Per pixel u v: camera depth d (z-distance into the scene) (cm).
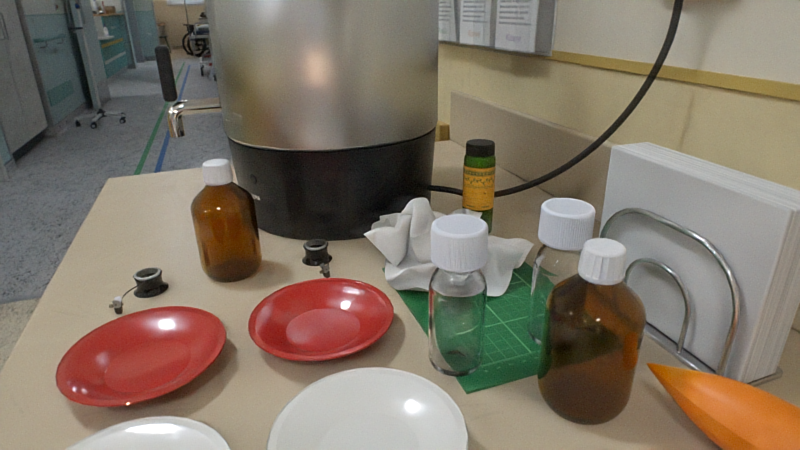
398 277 44.2
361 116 49.0
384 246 48.1
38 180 362.5
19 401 32.5
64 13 574.2
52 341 38.6
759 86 39.3
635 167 37.9
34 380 34.5
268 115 49.0
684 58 45.8
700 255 33.5
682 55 46.0
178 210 63.6
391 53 48.3
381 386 31.8
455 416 28.9
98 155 421.9
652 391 32.7
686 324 34.7
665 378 29.5
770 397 26.1
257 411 31.7
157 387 32.8
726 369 32.8
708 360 34.1
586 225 32.7
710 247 31.9
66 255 52.4
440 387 33.5
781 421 24.8
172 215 62.1
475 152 51.8
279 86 47.5
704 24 43.4
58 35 516.1
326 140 49.1
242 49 47.6
